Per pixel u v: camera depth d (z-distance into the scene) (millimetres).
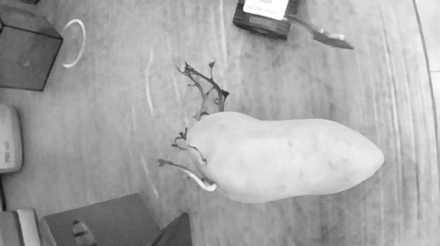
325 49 176
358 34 166
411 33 151
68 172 300
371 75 162
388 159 157
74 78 296
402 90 154
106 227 196
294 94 185
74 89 296
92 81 281
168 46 234
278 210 188
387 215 156
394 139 155
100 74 275
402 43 153
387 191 156
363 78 165
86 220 188
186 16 226
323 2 176
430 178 145
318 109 177
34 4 356
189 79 223
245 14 177
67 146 301
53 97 317
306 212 179
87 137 283
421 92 148
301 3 183
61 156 307
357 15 166
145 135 244
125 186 255
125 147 255
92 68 281
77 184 291
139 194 247
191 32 224
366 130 163
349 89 168
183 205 224
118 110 260
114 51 266
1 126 333
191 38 223
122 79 259
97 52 278
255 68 198
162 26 238
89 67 284
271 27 173
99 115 274
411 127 151
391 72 157
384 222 156
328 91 175
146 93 244
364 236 161
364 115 164
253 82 198
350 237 165
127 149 254
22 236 315
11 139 342
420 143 148
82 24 294
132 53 254
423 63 148
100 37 277
